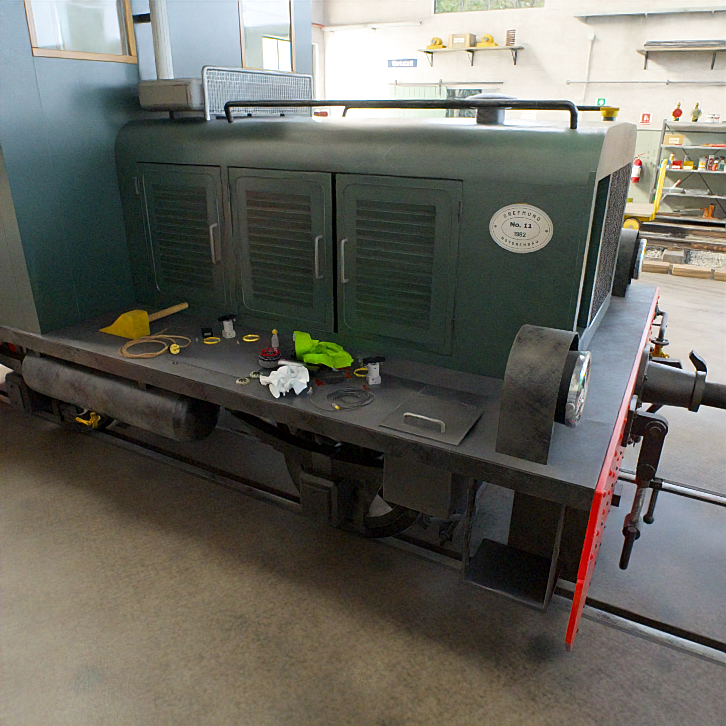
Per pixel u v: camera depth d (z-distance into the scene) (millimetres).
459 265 1963
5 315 2494
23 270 2316
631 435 2890
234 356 2202
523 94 11105
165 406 2213
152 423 2262
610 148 1829
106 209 2567
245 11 10255
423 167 1907
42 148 2256
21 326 2462
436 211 1936
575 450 1609
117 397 2326
